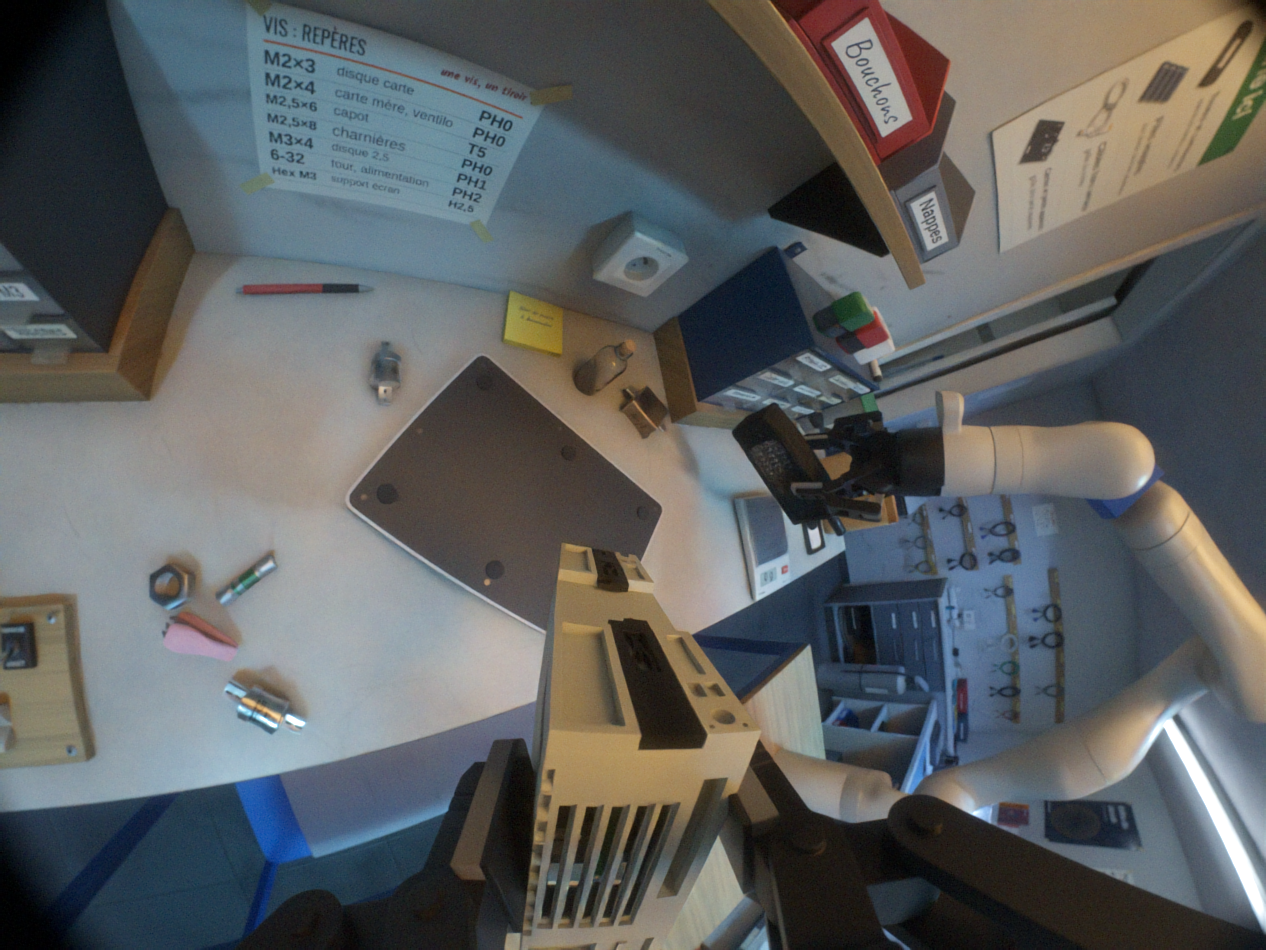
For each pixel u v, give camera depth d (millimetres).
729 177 293
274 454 217
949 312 605
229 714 147
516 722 812
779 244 399
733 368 461
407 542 264
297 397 236
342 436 259
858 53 90
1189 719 577
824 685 2242
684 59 175
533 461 359
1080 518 1526
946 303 568
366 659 231
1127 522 192
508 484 336
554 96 188
